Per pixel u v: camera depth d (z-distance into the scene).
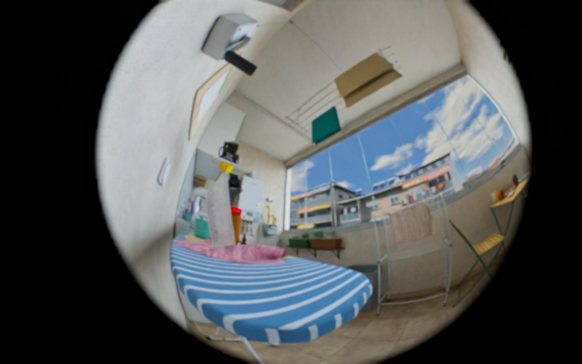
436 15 0.442
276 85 1.583
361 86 0.946
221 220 0.284
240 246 0.230
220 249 0.193
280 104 1.851
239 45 0.187
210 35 0.138
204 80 0.306
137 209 0.079
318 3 0.731
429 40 0.821
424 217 0.768
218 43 0.161
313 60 1.323
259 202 1.975
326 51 1.226
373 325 0.328
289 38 1.075
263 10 0.256
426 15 0.529
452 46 0.703
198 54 0.161
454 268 0.404
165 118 0.168
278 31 0.988
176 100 0.187
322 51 1.227
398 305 0.494
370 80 0.900
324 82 1.581
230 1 0.092
